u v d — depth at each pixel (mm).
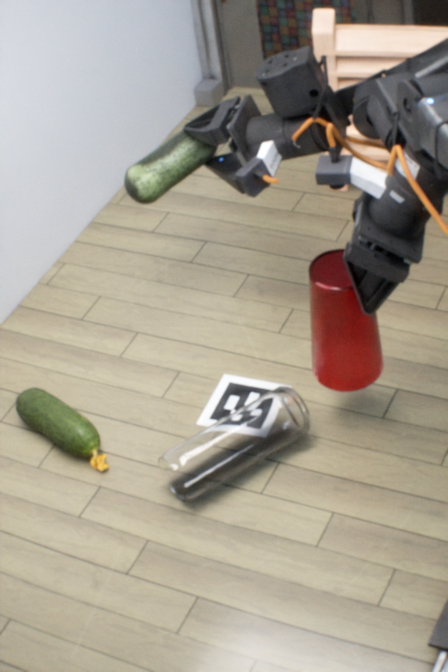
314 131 1399
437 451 1361
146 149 1931
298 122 1406
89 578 1284
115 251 1749
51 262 1739
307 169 1851
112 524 1342
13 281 1658
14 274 1657
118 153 1852
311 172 1843
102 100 1776
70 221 1765
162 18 1888
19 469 1428
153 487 1378
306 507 1324
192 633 1210
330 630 1190
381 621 1189
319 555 1268
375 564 1248
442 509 1293
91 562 1301
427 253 1648
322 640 1181
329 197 1784
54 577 1291
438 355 1486
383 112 1194
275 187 1824
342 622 1195
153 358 1554
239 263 1687
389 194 1181
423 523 1282
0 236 1608
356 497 1325
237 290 1640
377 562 1250
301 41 3768
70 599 1264
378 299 1260
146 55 1867
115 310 1642
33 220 1674
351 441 1393
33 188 1657
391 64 1632
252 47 2688
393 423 1406
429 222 1704
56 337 1614
